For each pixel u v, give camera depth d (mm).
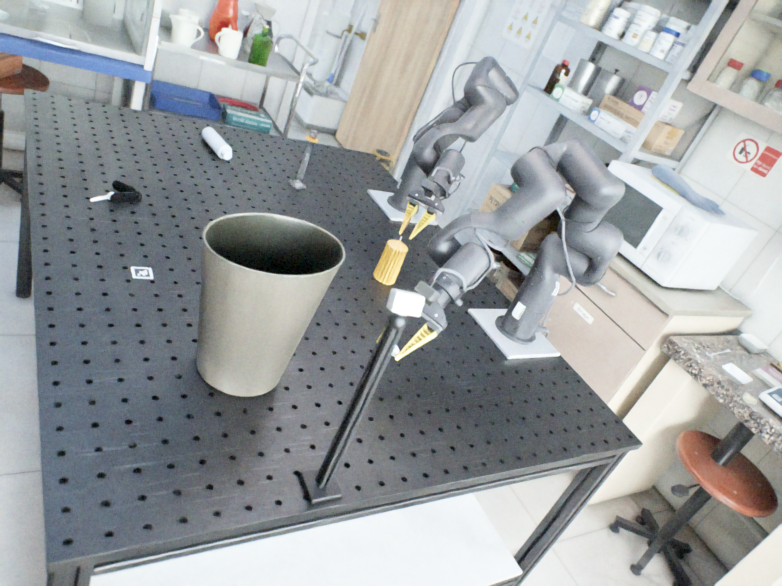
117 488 876
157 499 885
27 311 2185
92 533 809
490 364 1533
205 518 888
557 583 2039
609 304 2305
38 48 2240
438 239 1349
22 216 2051
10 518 1561
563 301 2493
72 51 2313
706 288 2326
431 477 1126
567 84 2971
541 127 3353
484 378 1469
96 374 1038
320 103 4989
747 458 2199
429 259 1923
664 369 2166
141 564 865
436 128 1777
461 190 3917
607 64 3000
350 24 4986
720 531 2444
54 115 1806
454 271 1235
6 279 2282
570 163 1317
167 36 2746
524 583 1989
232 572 1411
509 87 1867
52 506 819
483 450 1245
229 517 904
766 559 1858
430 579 1592
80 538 798
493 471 1203
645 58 2394
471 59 3886
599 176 1277
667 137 2575
